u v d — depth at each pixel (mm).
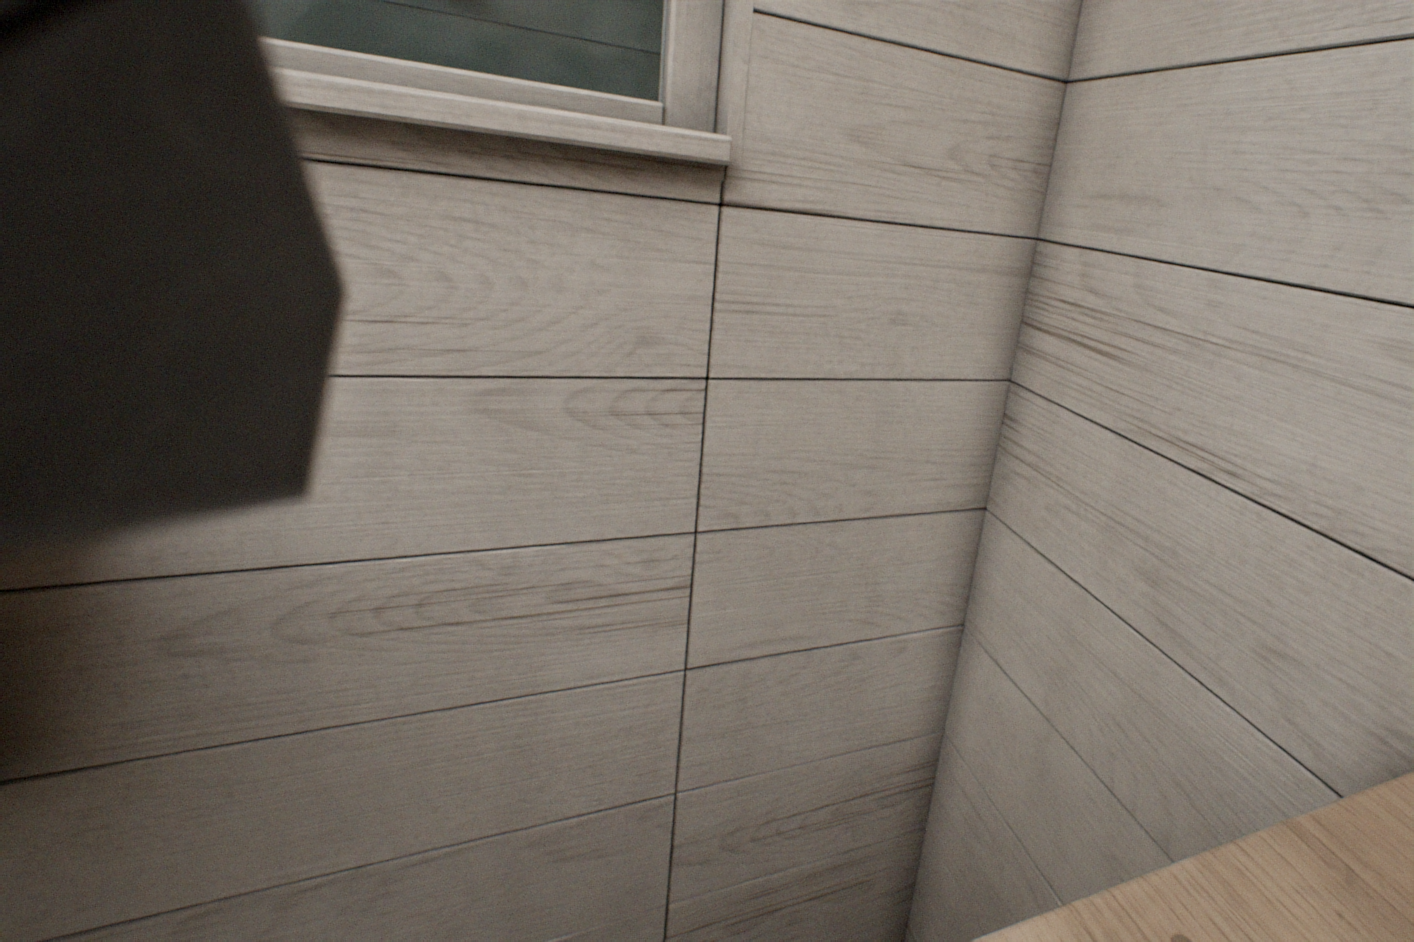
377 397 479
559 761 612
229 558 471
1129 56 554
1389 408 381
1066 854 608
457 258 475
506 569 547
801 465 625
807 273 576
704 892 721
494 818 603
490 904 625
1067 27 607
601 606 587
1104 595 570
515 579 552
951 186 605
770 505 624
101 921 503
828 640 693
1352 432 398
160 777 492
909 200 593
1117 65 565
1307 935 256
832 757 740
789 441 613
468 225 472
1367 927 262
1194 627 492
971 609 744
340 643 514
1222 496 473
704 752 671
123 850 496
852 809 772
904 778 791
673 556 600
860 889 814
